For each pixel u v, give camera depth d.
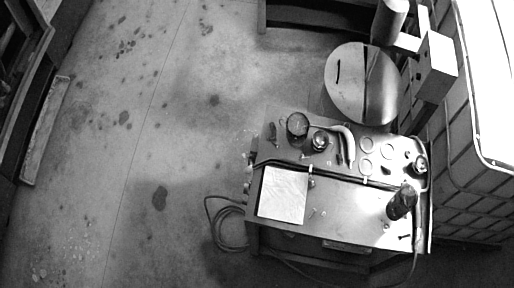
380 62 1.602
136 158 2.113
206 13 2.578
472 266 1.844
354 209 1.191
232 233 1.951
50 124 2.202
